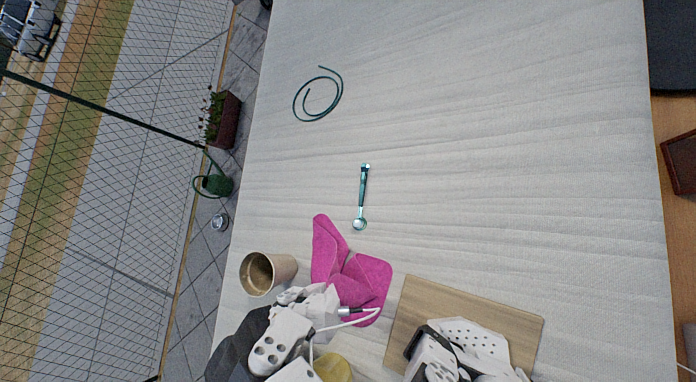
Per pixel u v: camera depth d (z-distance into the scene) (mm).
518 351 239
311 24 518
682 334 365
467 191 300
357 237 366
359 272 347
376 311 192
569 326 229
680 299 372
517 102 289
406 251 325
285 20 563
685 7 426
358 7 456
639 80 236
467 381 200
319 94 466
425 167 333
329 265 362
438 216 312
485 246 279
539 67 282
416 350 227
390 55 398
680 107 410
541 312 242
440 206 313
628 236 217
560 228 244
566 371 225
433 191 321
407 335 294
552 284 240
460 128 318
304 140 463
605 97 244
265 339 132
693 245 376
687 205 386
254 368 114
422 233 318
